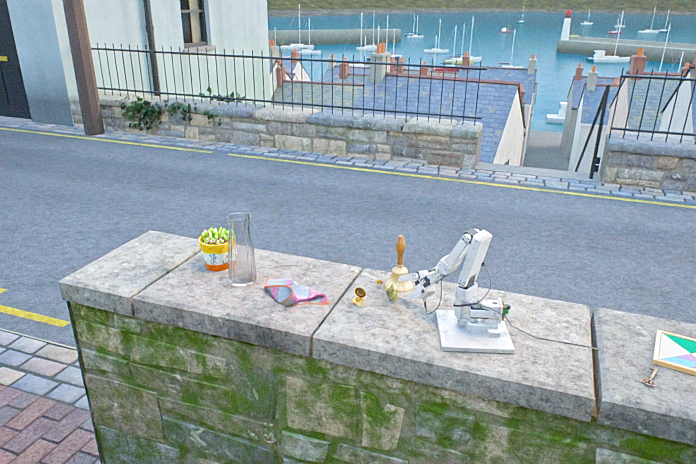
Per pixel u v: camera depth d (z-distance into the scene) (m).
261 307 1.522
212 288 1.615
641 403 1.182
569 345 1.372
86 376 1.806
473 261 1.321
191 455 1.780
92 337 1.728
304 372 1.479
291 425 1.577
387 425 1.455
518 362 1.307
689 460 1.196
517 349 1.354
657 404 1.177
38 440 2.354
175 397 1.703
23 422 2.451
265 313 1.494
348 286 1.669
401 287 1.613
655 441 1.210
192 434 1.729
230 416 1.644
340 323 1.451
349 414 1.483
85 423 2.448
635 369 1.287
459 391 1.314
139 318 1.630
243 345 1.522
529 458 1.338
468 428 1.366
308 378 1.491
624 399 1.192
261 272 1.714
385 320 1.466
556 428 1.282
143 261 1.772
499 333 1.367
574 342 1.385
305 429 1.560
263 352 1.510
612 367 1.293
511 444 1.342
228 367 1.579
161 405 1.729
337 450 1.550
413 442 1.445
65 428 2.421
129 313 1.604
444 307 1.533
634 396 1.200
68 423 2.449
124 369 1.724
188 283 1.642
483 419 1.348
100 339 1.717
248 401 1.593
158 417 1.761
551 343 1.379
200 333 1.562
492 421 1.341
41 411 2.516
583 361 1.313
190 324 1.538
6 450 2.308
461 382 1.303
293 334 1.425
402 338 1.390
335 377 1.451
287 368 1.493
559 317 1.493
